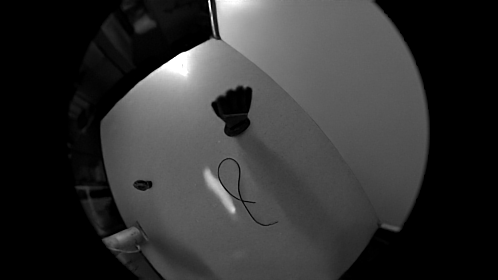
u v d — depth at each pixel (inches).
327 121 18.74
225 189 17.38
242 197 17.25
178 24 59.86
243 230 15.46
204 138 20.00
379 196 13.47
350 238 13.99
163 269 10.91
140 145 18.90
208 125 20.76
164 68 25.46
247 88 11.39
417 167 5.71
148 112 21.23
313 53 13.06
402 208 8.23
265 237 15.10
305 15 9.74
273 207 16.84
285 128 21.11
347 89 12.11
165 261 11.80
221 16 21.41
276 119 21.59
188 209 16.07
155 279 14.39
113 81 53.69
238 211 16.50
